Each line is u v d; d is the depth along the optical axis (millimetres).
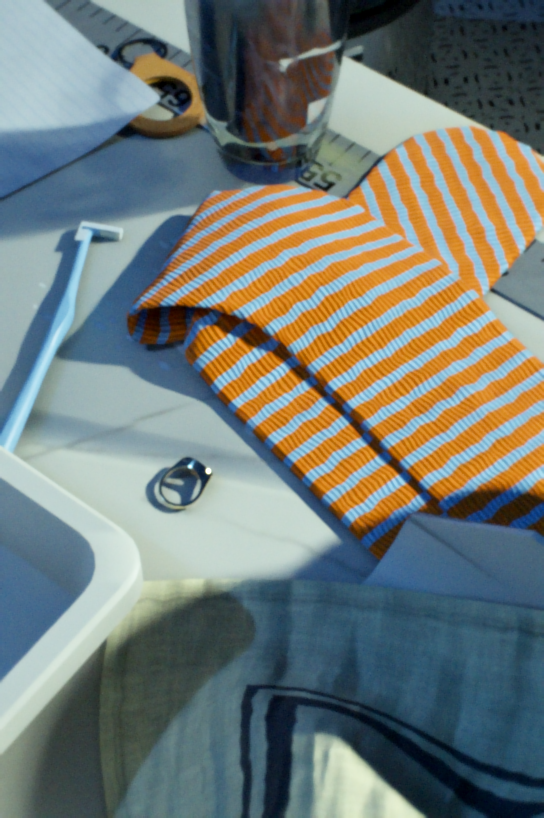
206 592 505
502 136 655
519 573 464
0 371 574
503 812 440
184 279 568
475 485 526
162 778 448
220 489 536
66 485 538
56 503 468
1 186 641
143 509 530
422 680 478
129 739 467
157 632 495
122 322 590
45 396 565
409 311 574
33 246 618
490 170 639
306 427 548
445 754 450
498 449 536
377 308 571
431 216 620
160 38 707
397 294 577
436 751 449
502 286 598
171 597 504
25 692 425
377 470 535
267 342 565
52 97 679
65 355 579
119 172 648
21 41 707
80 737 473
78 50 701
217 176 645
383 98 679
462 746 458
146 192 639
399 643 487
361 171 644
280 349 566
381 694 468
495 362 566
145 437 552
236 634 493
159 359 577
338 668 477
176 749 452
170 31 713
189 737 452
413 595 495
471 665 479
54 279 606
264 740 421
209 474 532
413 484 531
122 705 477
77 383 569
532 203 625
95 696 482
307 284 570
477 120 1961
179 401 563
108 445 549
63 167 650
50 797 460
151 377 571
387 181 634
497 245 608
